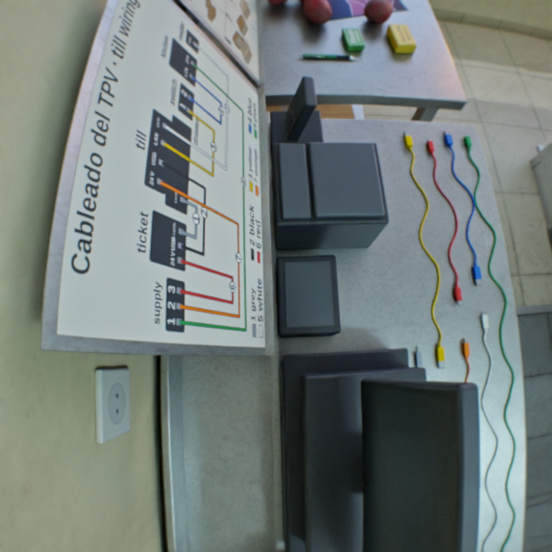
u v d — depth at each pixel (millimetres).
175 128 374
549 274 1529
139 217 315
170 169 360
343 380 451
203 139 420
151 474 510
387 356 528
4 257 233
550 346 1449
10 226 240
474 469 225
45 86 272
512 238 1578
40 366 272
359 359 529
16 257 248
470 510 218
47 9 255
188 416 604
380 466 342
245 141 514
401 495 296
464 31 1909
